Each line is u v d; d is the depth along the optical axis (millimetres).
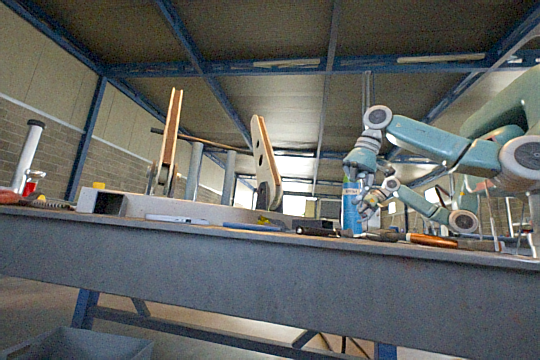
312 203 23675
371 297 330
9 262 460
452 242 482
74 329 1137
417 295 321
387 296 327
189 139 1133
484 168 472
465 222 917
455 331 303
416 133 543
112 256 421
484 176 499
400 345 311
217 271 379
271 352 1156
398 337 313
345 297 336
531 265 273
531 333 289
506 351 289
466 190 941
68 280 426
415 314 316
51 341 1109
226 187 1173
